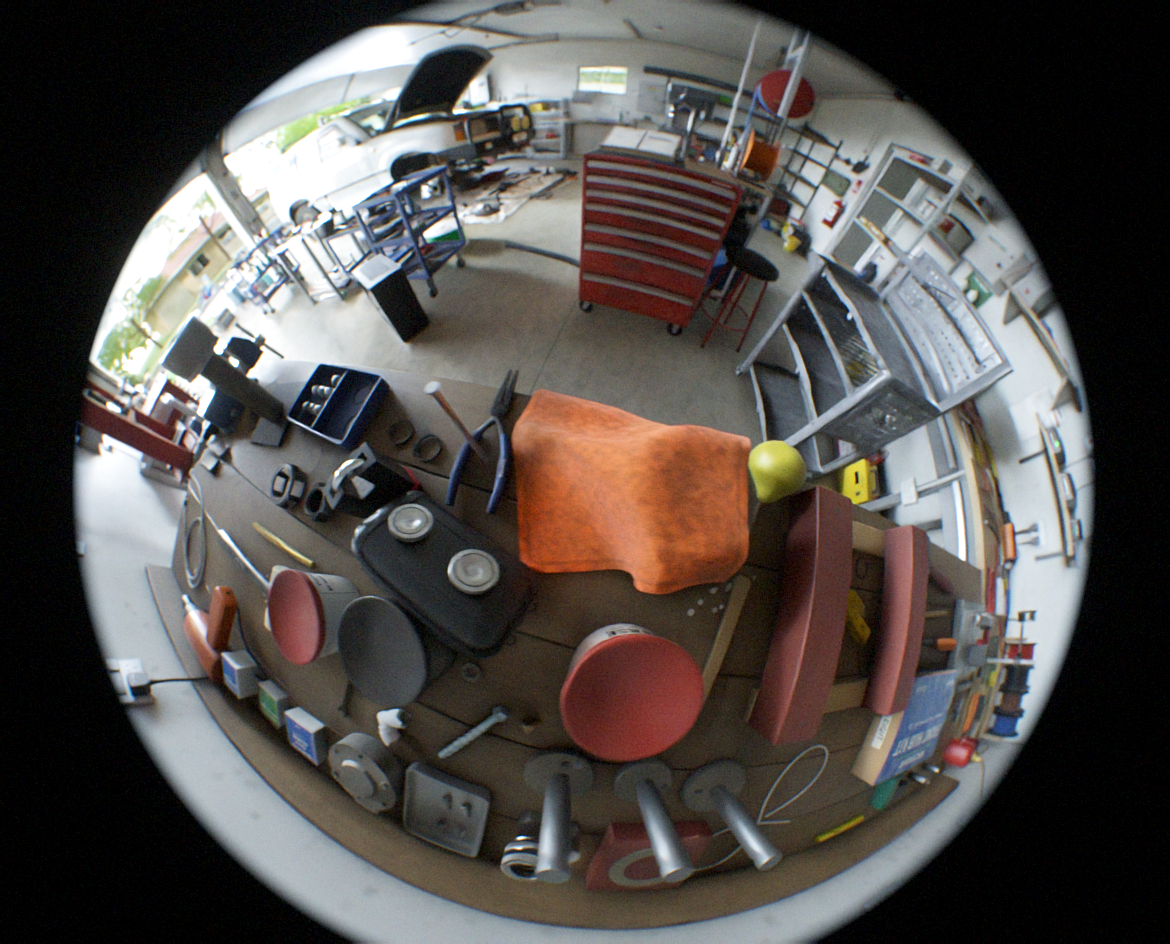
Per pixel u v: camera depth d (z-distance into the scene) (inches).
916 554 9.17
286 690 8.20
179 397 20.22
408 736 8.66
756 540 12.05
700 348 60.32
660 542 8.42
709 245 35.10
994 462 16.16
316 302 67.63
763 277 37.97
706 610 11.10
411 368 56.25
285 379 14.28
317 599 7.50
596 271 47.88
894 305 22.59
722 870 5.61
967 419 17.97
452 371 55.94
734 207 26.63
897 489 45.32
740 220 42.67
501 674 10.06
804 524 10.48
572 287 65.26
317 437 12.83
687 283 44.49
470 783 8.06
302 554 10.59
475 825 7.06
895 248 15.00
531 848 5.23
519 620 9.06
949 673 6.73
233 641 8.27
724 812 6.05
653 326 61.63
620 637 7.94
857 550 11.59
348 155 43.97
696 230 32.44
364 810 5.94
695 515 8.62
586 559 11.47
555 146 119.63
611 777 8.64
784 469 10.18
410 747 8.46
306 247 40.78
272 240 51.65
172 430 15.31
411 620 7.64
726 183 23.42
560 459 12.04
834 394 35.62
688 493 8.81
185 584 8.32
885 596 10.38
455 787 7.41
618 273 47.09
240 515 10.98
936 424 23.03
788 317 37.62
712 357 59.70
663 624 10.92
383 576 7.92
